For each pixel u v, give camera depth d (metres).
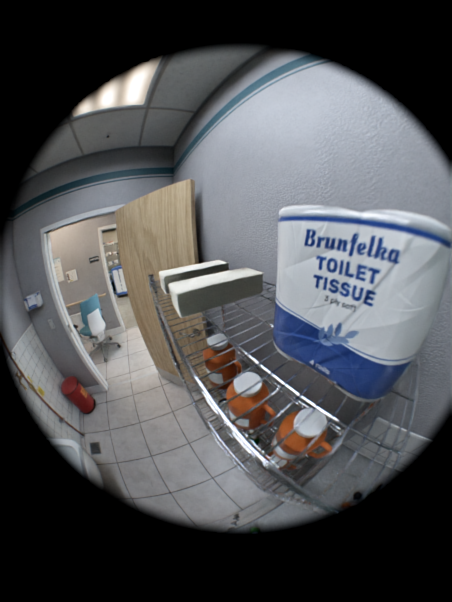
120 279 4.081
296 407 0.576
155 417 1.143
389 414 0.215
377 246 0.089
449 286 0.109
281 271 0.185
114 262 4.972
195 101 0.500
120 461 0.497
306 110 0.221
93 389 1.138
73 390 0.757
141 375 1.675
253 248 0.589
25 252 0.423
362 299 0.109
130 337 2.436
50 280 0.722
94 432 0.653
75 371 0.982
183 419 1.188
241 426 0.400
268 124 0.338
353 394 0.120
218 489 0.498
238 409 0.352
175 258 0.945
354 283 0.114
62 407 0.530
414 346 0.073
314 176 0.315
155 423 1.072
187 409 1.315
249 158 0.465
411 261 0.066
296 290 0.167
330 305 0.139
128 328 2.702
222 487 0.521
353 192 0.253
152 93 0.297
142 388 1.478
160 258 0.989
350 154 0.213
